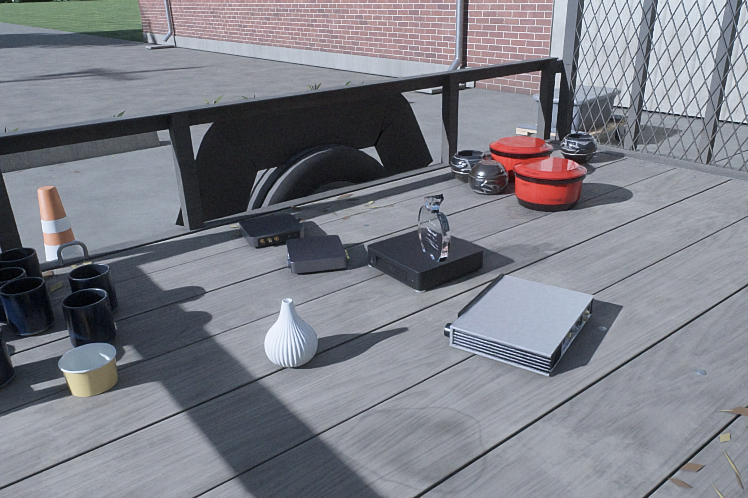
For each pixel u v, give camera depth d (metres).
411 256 1.394
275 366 1.092
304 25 9.337
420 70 7.558
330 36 8.886
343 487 0.823
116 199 3.551
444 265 1.351
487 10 6.542
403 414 0.960
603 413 0.950
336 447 0.895
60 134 1.480
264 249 1.586
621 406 0.964
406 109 2.259
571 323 1.110
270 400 1.004
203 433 0.934
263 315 1.266
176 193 3.624
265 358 1.117
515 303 1.185
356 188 2.037
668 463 0.849
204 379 1.062
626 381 1.023
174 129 1.609
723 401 0.969
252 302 1.321
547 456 0.867
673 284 1.339
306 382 1.047
